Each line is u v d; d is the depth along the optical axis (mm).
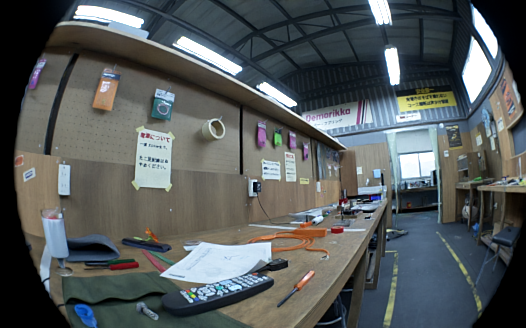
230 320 192
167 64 659
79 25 229
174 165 727
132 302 181
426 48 2604
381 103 3829
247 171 1085
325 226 845
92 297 131
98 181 461
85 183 418
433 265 1373
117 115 529
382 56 3581
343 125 4296
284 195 1370
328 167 2194
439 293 852
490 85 1162
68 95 344
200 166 834
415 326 632
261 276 305
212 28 3172
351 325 611
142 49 524
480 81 1533
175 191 718
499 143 1280
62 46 240
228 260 439
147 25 2505
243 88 946
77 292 111
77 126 394
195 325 170
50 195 285
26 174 175
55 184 310
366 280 1410
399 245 2346
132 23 1442
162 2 2109
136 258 370
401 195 5059
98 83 449
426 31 2122
